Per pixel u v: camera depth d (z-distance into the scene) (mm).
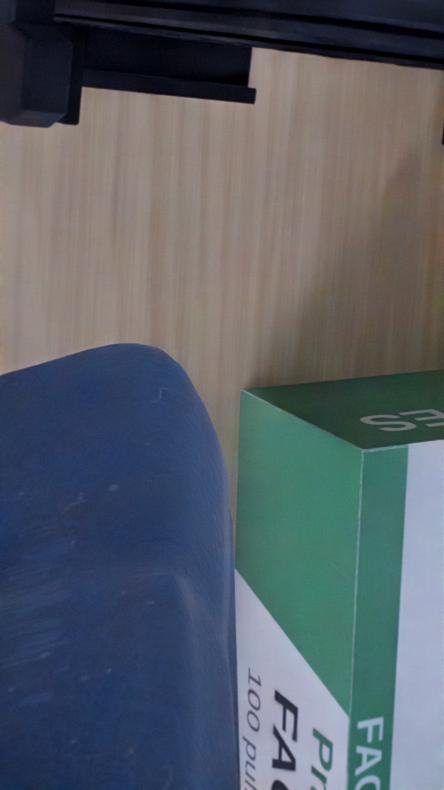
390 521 404
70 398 98
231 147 431
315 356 456
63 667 78
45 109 237
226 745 79
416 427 417
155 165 422
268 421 435
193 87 325
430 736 424
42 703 76
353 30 216
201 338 438
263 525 441
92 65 318
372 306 462
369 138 451
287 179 441
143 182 421
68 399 98
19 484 93
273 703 444
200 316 437
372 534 402
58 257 415
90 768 72
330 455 409
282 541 433
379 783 419
